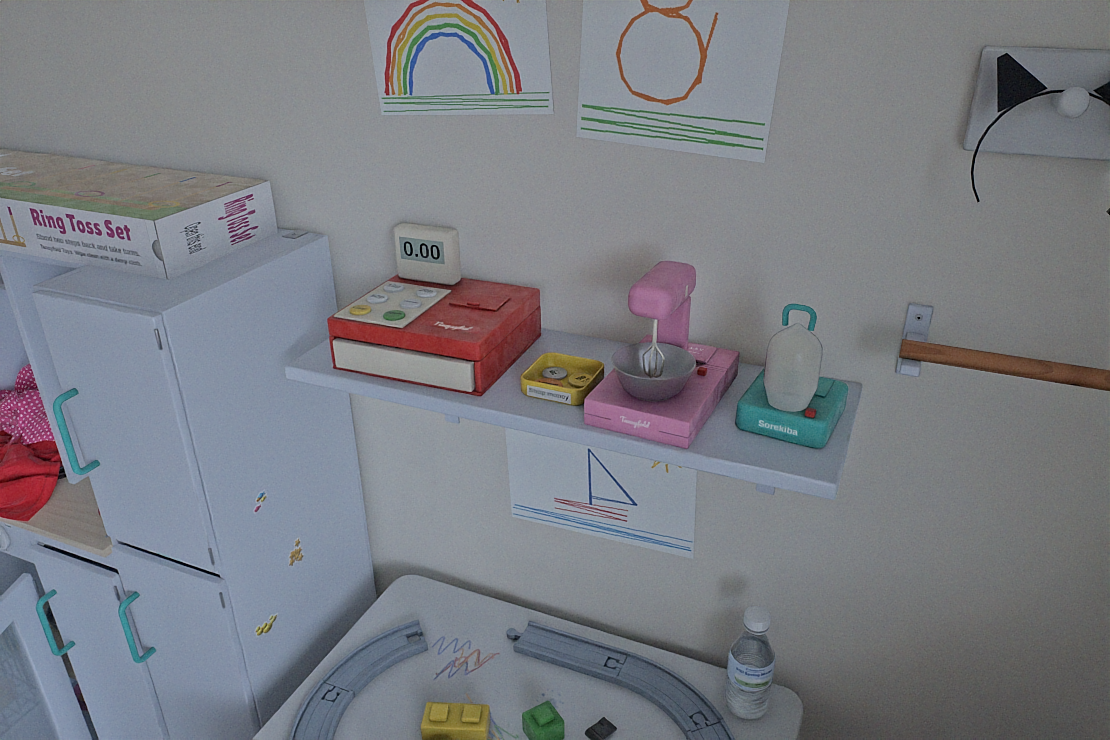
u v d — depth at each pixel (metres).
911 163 0.822
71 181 1.108
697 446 0.820
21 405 1.279
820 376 0.949
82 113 1.239
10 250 1.076
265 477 1.096
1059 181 0.779
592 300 1.029
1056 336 0.836
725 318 0.969
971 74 0.771
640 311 0.796
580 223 0.992
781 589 1.098
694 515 1.102
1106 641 0.949
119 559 1.122
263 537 1.114
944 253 0.845
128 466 1.022
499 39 0.935
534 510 1.211
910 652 1.060
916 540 0.991
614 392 0.856
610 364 0.979
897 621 1.048
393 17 0.975
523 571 1.274
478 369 0.897
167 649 1.172
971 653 1.025
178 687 1.206
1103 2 0.711
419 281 1.046
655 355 0.879
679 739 1.044
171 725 1.264
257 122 1.118
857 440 0.967
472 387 0.907
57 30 1.191
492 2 0.920
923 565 1.001
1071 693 0.994
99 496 1.077
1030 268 0.819
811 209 0.879
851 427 0.851
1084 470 0.880
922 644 1.048
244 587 1.096
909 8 0.768
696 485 1.082
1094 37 0.723
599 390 0.860
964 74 0.773
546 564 1.249
